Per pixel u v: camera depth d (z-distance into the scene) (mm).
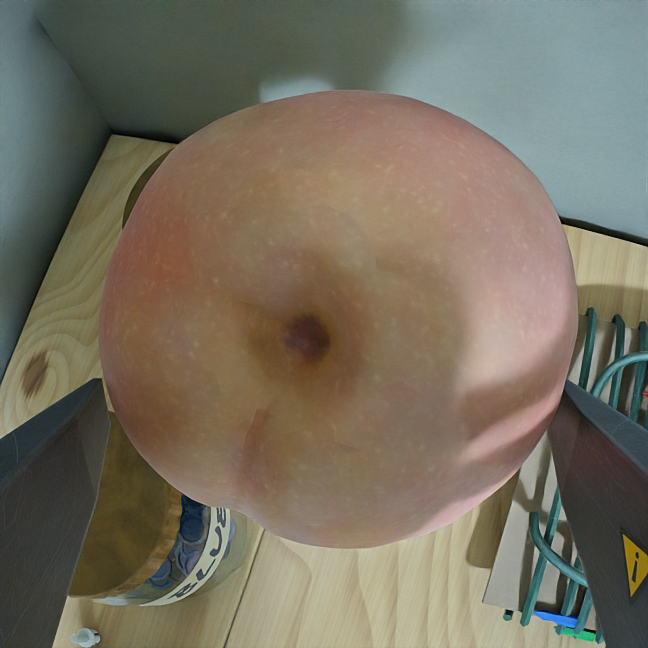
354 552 358
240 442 101
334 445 94
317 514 99
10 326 432
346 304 93
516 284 92
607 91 296
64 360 417
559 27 270
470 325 89
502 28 283
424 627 341
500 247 92
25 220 420
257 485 103
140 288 102
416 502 98
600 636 305
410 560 353
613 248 390
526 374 94
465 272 89
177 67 388
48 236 448
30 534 96
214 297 98
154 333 99
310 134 98
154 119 454
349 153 93
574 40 274
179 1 329
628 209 379
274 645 348
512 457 102
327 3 303
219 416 98
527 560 325
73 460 110
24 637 93
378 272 89
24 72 377
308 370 102
